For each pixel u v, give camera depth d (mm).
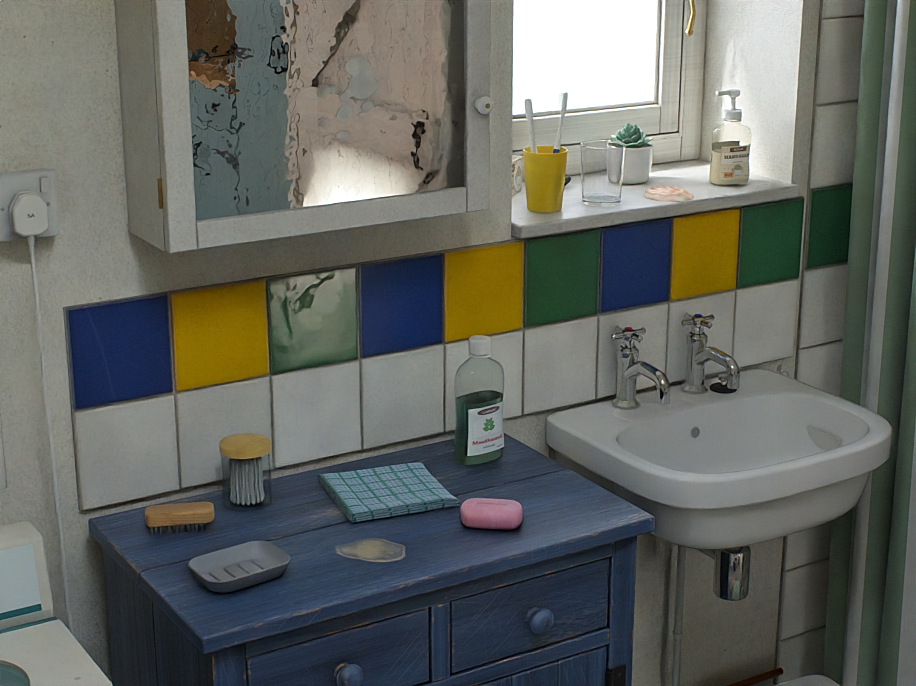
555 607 2258
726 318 2859
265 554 2142
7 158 2115
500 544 2197
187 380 2327
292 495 2357
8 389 2199
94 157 2177
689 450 2737
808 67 2820
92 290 2225
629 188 2819
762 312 2902
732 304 2858
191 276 2299
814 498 2542
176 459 2351
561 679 2298
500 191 2543
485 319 2580
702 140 3060
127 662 2284
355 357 2469
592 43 2895
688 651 3048
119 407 2281
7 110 2098
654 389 2827
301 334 2407
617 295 2711
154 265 2264
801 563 3137
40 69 2107
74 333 2217
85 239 2201
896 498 2909
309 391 2442
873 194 2850
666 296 2770
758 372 2899
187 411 2340
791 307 2938
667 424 2700
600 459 2549
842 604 3097
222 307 2326
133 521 2267
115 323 2245
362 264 2435
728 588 2688
